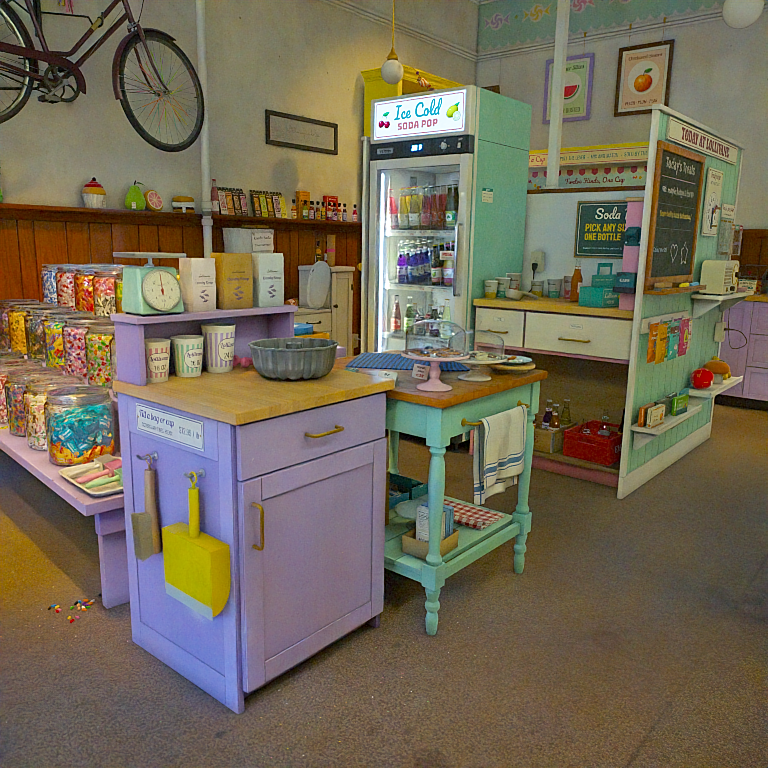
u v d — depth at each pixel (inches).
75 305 141.30
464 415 82.07
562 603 92.28
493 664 78.52
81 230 161.17
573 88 249.69
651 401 137.15
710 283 145.32
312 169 214.97
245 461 64.40
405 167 153.00
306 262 217.41
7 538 108.79
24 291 153.33
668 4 226.13
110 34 149.44
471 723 68.75
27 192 151.68
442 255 150.37
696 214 140.09
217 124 186.36
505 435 85.63
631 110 237.84
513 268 162.89
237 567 66.40
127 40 151.22
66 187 157.99
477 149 144.32
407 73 218.23
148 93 160.60
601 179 245.56
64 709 69.62
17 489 129.97
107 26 159.96
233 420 62.32
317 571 74.42
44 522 115.18
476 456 83.95
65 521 115.75
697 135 134.15
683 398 138.98
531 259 164.52
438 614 88.92
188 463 68.84
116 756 63.44
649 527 118.05
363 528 79.51
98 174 163.27
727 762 64.19
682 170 130.38
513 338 144.83
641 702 72.45
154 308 72.12
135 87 167.22
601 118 245.28
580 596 94.22
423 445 163.65
